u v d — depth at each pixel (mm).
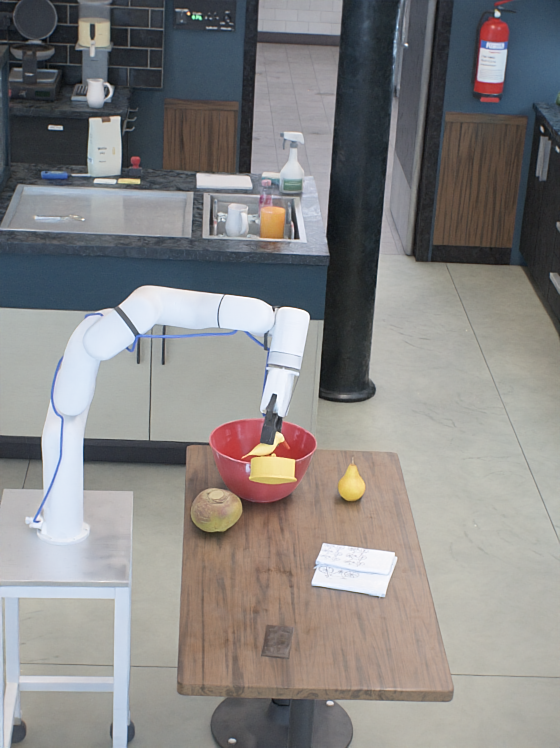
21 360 5726
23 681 4266
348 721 4509
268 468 3478
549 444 6373
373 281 6507
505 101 8090
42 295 5620
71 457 3718
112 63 7834
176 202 6105
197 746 4385
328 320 6562
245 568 3808
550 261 7618
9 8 7702
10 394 5780
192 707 4555
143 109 8034
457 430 6447
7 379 5755
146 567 5279
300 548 3914
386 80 6139
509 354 7262
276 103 11656
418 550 3940
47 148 7462
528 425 6535
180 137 8100
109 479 5861
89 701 4553
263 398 3488
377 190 6325
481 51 7841
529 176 8177
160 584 5182
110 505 4000
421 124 8204
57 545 3795
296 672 3407
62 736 4392
